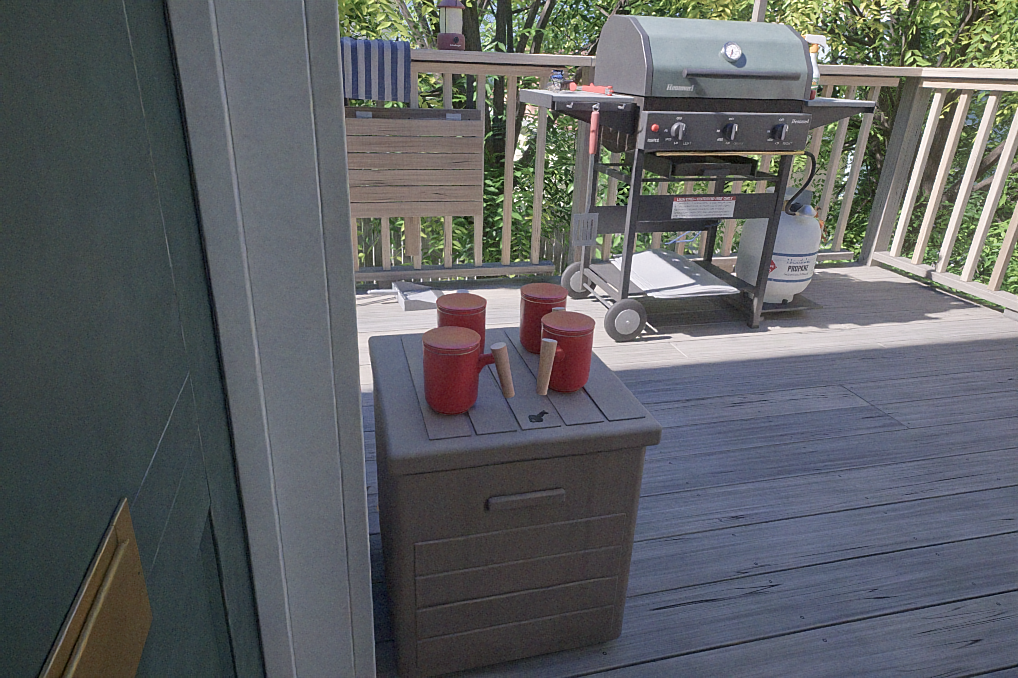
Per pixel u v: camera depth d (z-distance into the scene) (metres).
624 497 1.040
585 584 1.086
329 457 0.725
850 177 3.370
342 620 0.817
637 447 1.003
